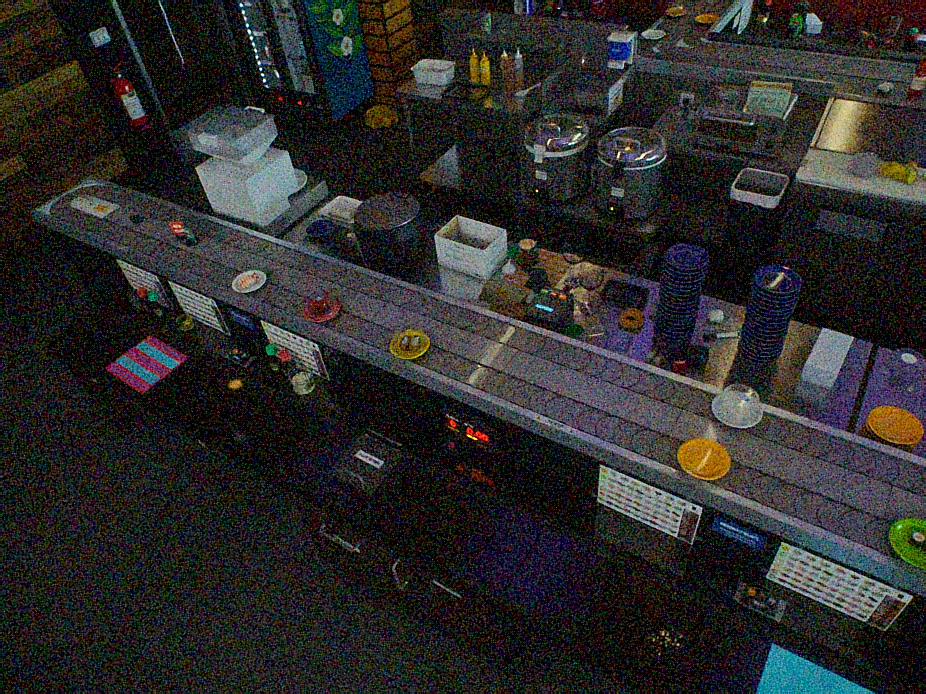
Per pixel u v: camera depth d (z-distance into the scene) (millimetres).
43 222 3563
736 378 2402
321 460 2564
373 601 2897
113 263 3428
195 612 2956
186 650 2836
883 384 2306
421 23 6463
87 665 2837
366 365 2609
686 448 1998
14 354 4403
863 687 1796
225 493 3399
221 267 2994
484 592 2114
